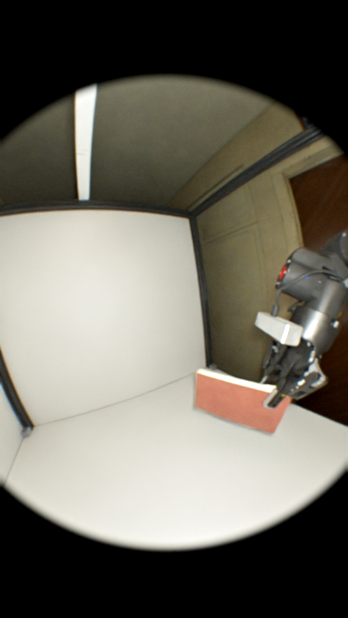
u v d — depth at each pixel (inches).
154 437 14.98
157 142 32.72
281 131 19.98
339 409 23.69
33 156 25.84
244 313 46.65
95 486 8.94
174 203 65.81
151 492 8.63
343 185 16.81
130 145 32.49
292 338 5.80
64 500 7.16
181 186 57.06
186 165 43.99
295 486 6.44
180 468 10.77
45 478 8.79
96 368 20.42
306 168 21.07
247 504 6.45
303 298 6.88
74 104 16.56
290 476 7.37
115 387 21.87
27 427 14.25
